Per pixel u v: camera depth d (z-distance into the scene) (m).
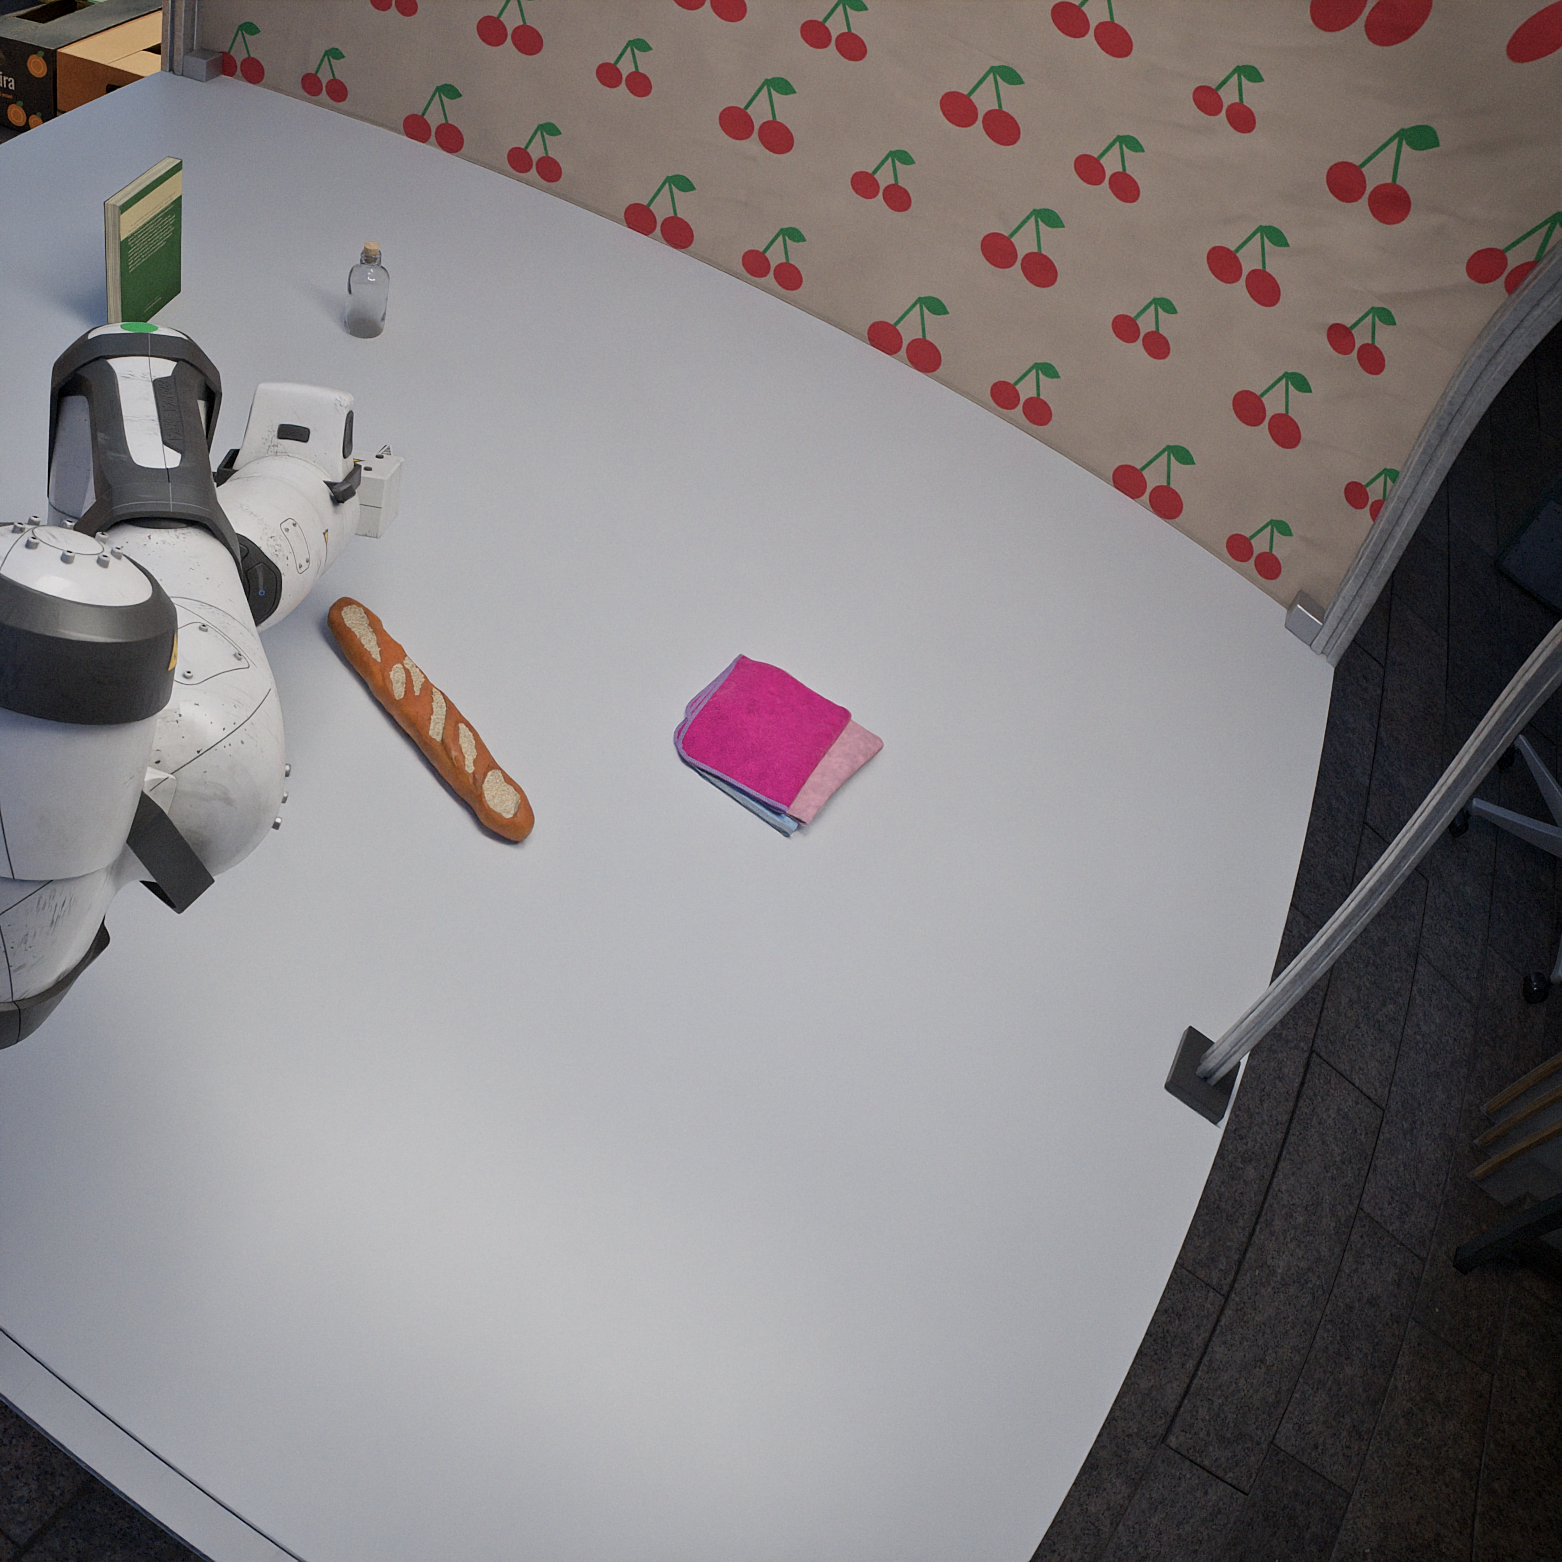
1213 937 1.026
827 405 1.370
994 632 1.200
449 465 1.258
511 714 1.095
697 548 1.222
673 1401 0.802
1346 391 1.067
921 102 1.199
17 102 2.743
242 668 0.631
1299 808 1.119
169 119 1.629
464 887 1.002
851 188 1.327
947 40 1.124
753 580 1.205
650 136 1.433
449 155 1.609
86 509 0.714
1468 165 0.843
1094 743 1.135
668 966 0.977
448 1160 0.885
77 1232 0.838
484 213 1.528
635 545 1.217
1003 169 1.194
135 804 0.547
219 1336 0.809
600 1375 0.810
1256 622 1.263
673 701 1.117
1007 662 1.180
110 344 0.809
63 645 0.478
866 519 1.270
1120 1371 0.813
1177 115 1.006
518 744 1.079
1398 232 0.913
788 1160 0.899
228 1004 0.936
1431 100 0.832
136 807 0.554
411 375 1.332
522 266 1.465
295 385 0.917
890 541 1.255
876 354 1.439
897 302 1.390
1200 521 1.305
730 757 1.068
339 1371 0.802
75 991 0.932
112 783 0.518
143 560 0.682
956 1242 0.869
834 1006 0.968
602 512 1.238
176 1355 0.799
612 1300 0.838
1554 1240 1.584
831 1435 0.791
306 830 1.020
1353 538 1.166
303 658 1.112
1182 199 1.071
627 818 1.047
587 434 1.301
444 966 0.965
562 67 1.432
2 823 0.500
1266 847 1.088
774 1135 0.909
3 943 0.531
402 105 1.599
